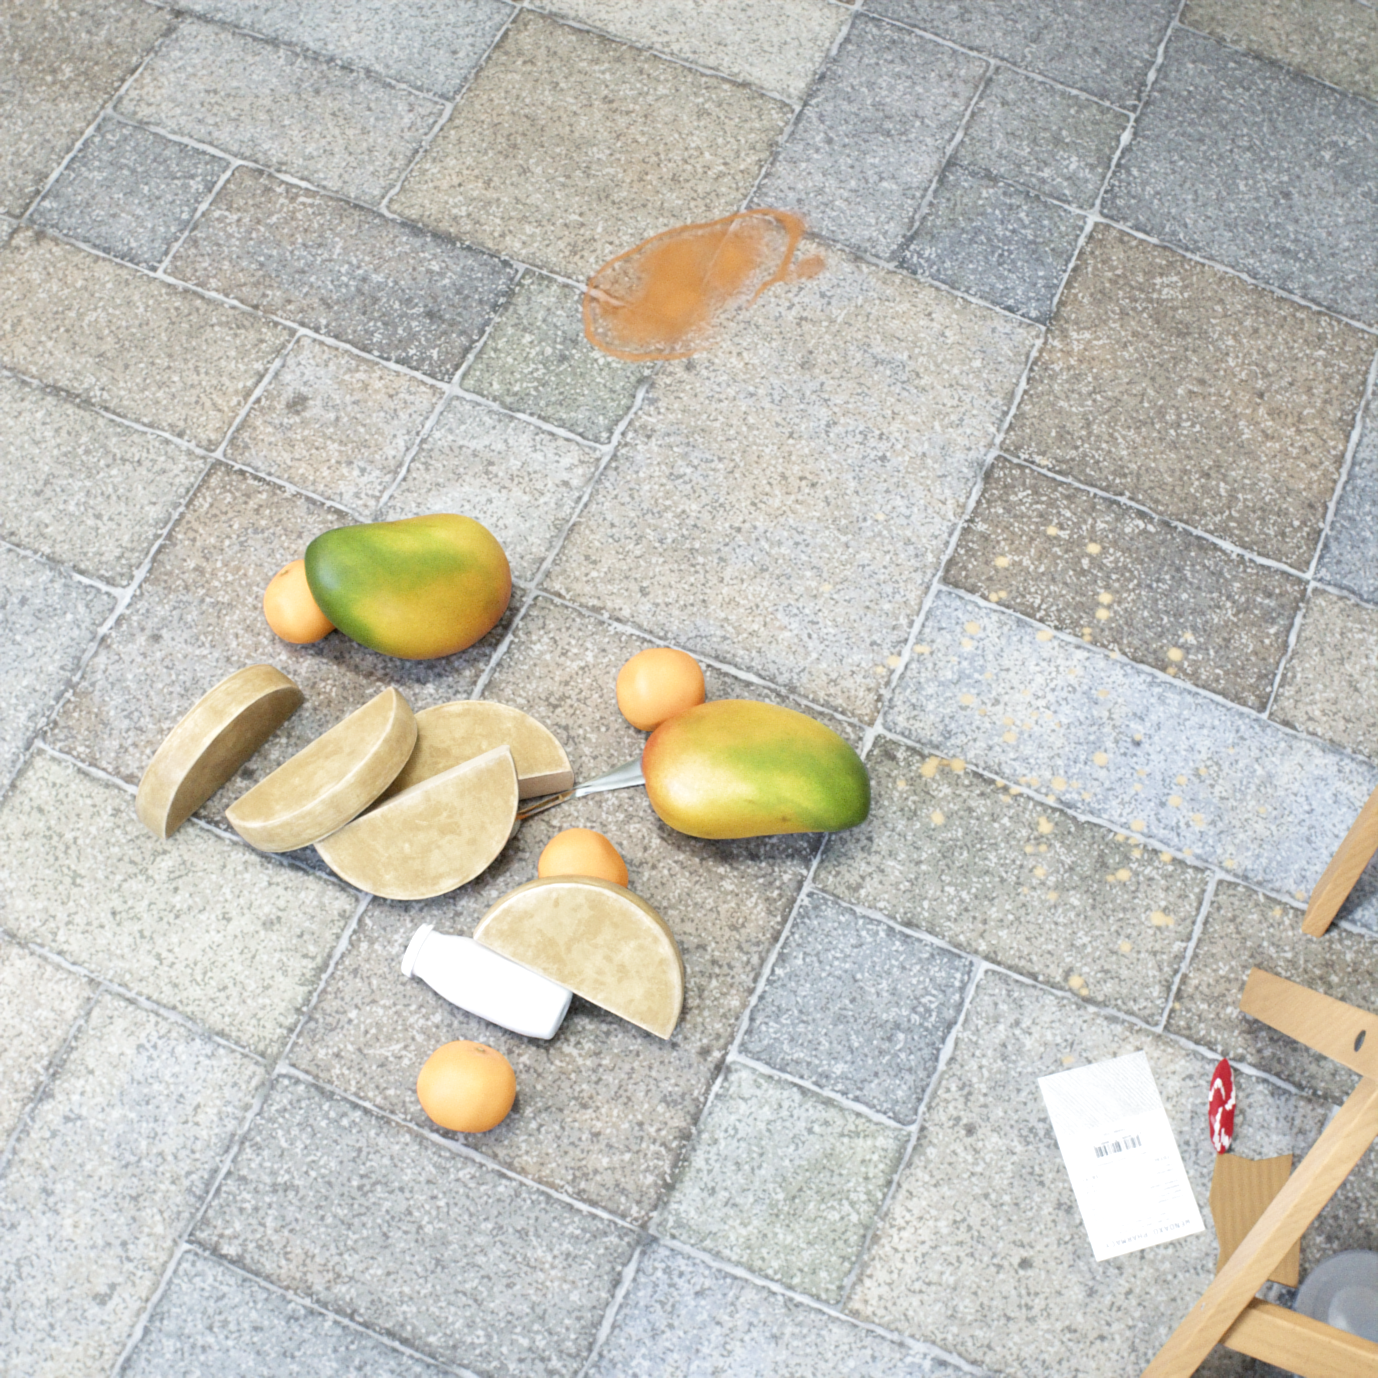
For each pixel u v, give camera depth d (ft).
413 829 4.295
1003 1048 4.339
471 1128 4.053
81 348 4.954
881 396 5.062
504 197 5.255
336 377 4.968
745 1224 4.130
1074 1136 4.260
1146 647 4.803
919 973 4.401
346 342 5.016
